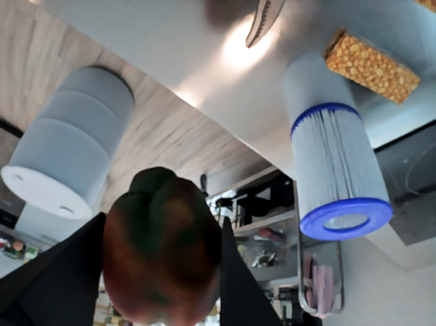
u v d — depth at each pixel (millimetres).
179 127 1581
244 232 1381
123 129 1298
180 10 214
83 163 973
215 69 267
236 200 1746
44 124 936
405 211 467
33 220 1567
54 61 1216
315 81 260
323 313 960
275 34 223
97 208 1964
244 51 244
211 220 118
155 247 103
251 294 73
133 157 1915
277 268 1697
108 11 217
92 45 1129
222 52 248
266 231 1337
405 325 861
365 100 267
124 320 2698
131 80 1306
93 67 1210
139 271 102
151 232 106
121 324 2847
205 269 108
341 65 223
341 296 1167
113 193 2496
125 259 102
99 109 1104
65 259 96
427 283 880
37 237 1541
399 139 305
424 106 251
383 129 298
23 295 70
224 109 315
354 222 260
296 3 193
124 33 238
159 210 106
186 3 207
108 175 2201
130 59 266
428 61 202
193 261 107
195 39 239
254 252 1706
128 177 2181
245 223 1864
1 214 1417
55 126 939
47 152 875
